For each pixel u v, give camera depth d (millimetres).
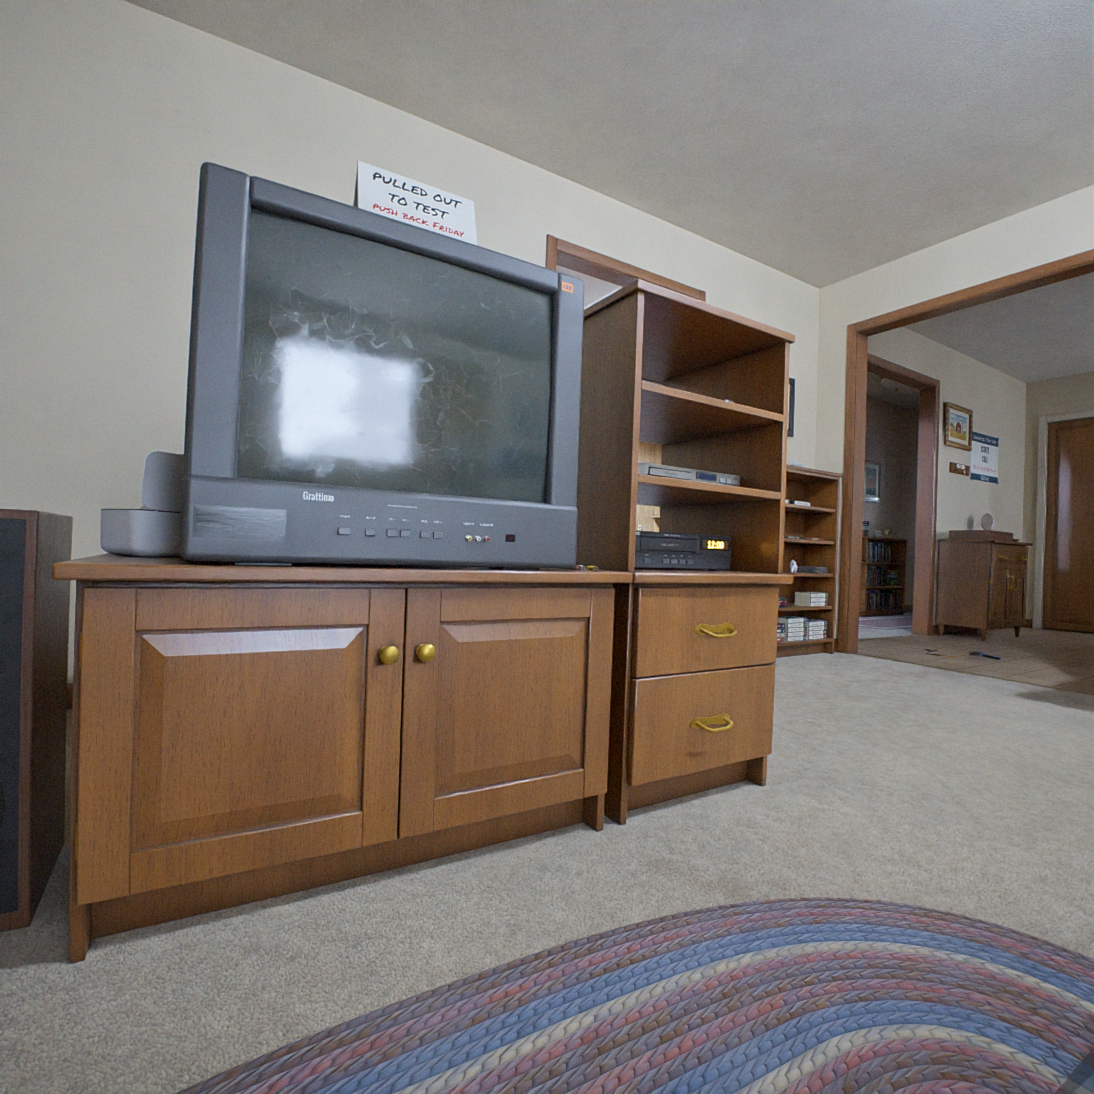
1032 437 5685
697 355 1635
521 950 851
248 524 838
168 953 805
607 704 1207
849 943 875
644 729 1260
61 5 1849
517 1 1926
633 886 1030
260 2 1947
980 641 4509
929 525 4792
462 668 1041
